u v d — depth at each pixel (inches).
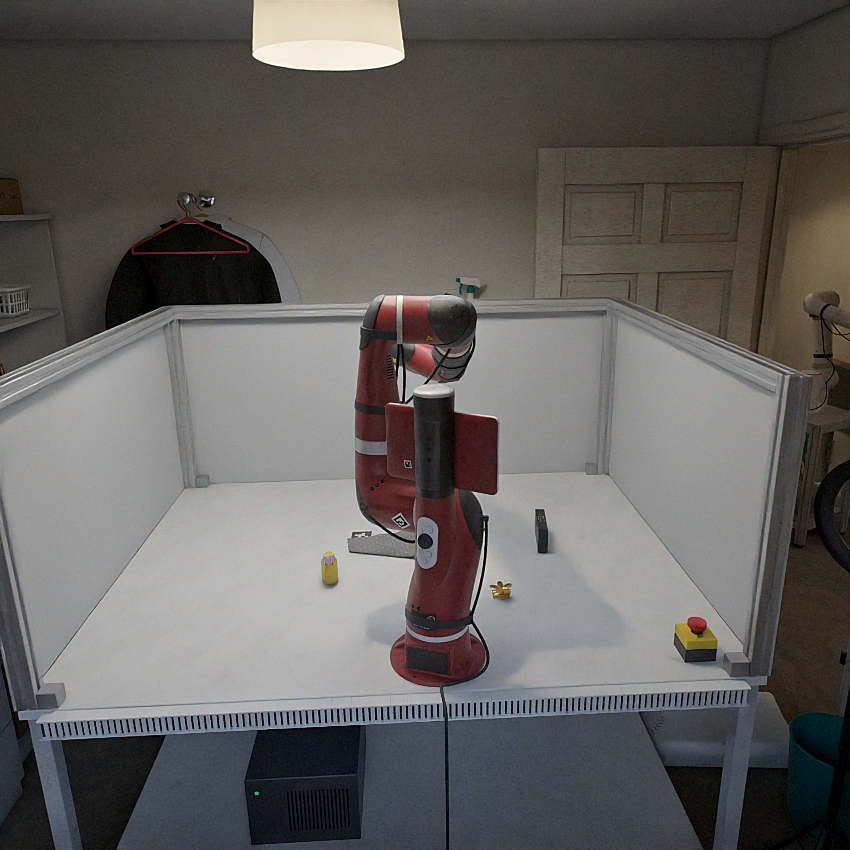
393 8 53.34
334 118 106.24
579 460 102.71
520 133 108.45
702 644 59.67
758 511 59.04
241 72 103.70
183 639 64.42
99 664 61.08
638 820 74.75
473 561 57.90
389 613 68.02
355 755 73.07
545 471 102.93
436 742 85.94
